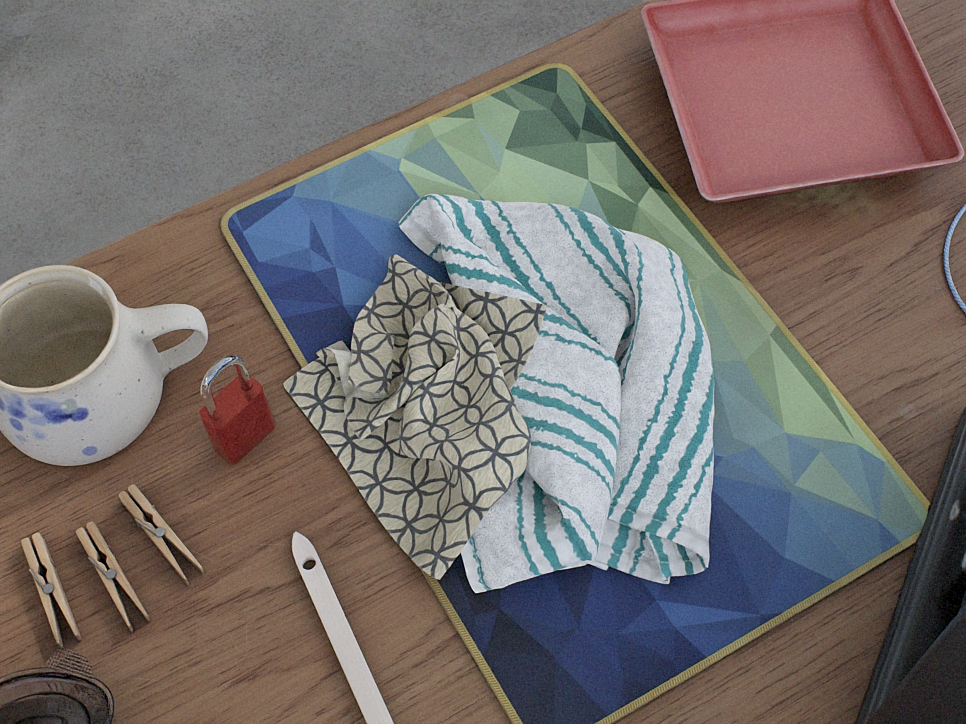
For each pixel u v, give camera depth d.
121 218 1.865
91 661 0.782
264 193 0.947
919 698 0.630
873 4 0.998
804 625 0.777
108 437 0.827
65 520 0.828
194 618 0.793
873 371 0.861
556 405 0.816
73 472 0.844
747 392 0.853
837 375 0.860
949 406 0.846
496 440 0.797
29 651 0.786
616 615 0.782
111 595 0.791
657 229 0.919
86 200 1.883
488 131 0.968
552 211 0.902
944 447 0.832
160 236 0.935
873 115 0.955
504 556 0.778
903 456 0.830
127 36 2.040
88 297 0.857
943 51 0.996
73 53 2.027
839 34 0.995
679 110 0.948
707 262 0.904
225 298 0.907
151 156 1.919
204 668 0.777
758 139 0.947
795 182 0.927
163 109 1.963
